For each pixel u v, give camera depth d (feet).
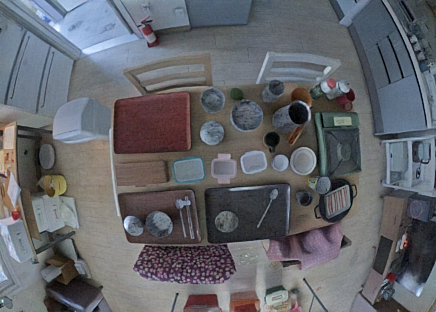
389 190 5.143
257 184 2.773
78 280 4.953
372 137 5.217
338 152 2.546
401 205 3.734
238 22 5.193
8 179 2.707
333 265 5.038
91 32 5.347
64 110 3.153
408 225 3.625
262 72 2.889
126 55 5.293
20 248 2.182
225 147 2.792
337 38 5.357
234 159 2.786
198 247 2.957
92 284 4.961
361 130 5.224
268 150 2.793
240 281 5.030
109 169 5.154
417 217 3.000
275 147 2.592
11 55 1.980
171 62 2.461
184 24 4.995
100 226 5.079
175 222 2.725
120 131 2.774
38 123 4.502
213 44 5.305
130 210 2.728
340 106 2.825
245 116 2.630
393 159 4.479
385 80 4.106
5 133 2.746
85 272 4.765
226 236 2.719
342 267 5.030
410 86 3.013
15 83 2.364
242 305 4.376
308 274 5.031
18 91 2.612
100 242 5.054
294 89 2.650
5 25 1.263
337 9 5.196
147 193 2.721
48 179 4.664
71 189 5.118
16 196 2.627
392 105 4.014
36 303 2.177
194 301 4.584
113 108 2.811
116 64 5.281
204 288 5.015
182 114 2.786
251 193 2.745
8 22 1.328
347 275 5.009
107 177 5.144
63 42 4.093
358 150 2.554
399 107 3.694
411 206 3.412
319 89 2.418
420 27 1.998
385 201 4.646
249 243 5.086
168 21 4.707
